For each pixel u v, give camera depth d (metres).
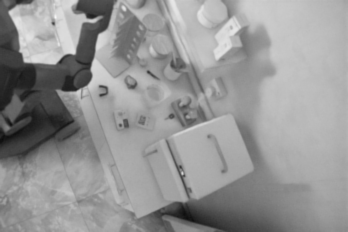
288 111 0.922
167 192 1.160
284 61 0.868
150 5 1.482
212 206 1.725
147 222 2.078
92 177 2.031
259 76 1.000
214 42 0.986
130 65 1.355
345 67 0.670
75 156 2.028
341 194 0.795
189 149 1.000
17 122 1.654
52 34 2.183
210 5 0.940
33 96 1.416
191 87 1.439
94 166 2.055
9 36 0.781
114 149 1.243
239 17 0.868
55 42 2.176
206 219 1.881
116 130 1.266
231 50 0.896
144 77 1.370
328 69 0.724
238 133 1.080
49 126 1.857
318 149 0.844
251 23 0.945
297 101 0.871
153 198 1.245
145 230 2.058
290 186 1.015
